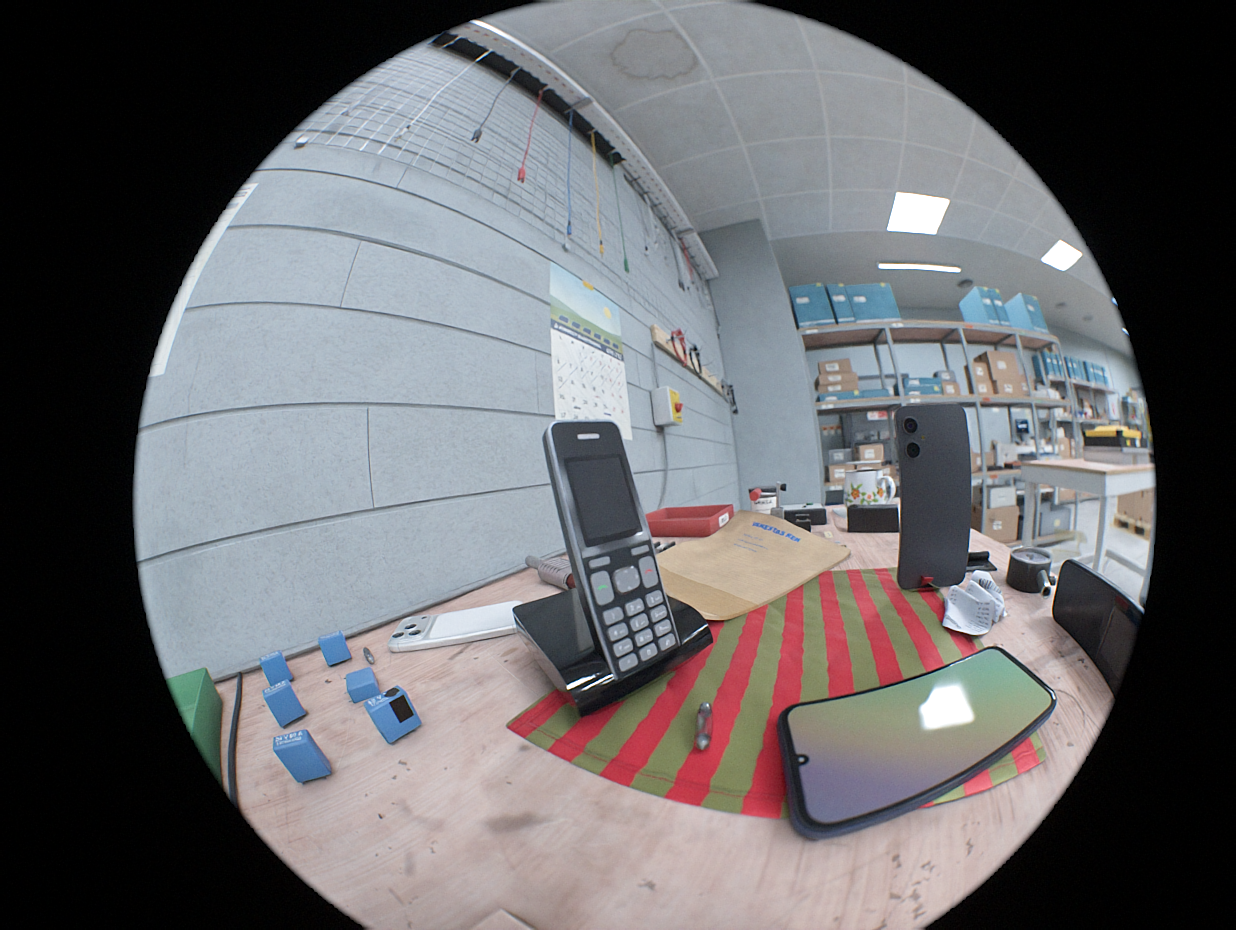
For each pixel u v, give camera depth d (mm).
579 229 635
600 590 156
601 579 158
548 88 311
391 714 107
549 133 457
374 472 277
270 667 94
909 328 1630
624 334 843
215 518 84
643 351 951
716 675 175
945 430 181
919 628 156
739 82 449
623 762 113
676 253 1458
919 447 196
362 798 54
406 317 295
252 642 104
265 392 136
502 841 61
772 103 566
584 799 91
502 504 460
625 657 153
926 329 1566
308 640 173
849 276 2442
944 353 1681
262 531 144
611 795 93
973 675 82
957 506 182
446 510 370
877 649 155
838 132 639
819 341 2167
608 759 115
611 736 132
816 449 1947
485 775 98
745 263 1919
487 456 437
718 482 1684
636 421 878
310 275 145
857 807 53
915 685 100
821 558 346
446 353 363
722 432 1887
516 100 294
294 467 182
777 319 1911
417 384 326
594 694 137
